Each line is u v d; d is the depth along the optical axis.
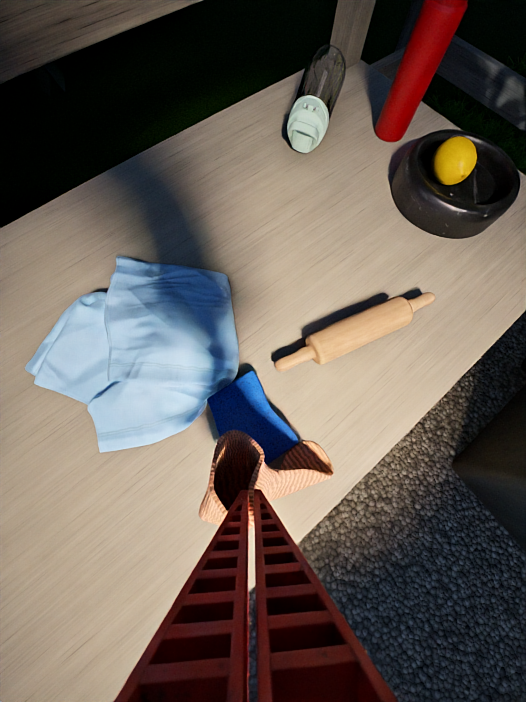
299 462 0.289
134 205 0.392
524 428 0.673
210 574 0.075
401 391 0.319
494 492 0.656
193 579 0.074
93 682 0.235
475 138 0.381
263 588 0.069
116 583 0.257
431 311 0.351
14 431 0.296
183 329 0.299
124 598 0.254
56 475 0.284
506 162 0.369
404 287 0.361
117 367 0.305
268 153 0.429
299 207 0.397
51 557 0.262
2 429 0.297
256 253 0.372
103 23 0.342
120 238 0.375
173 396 0.303
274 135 0.441
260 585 0.070
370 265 0.370
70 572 0.259
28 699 0.230
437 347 0.337
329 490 0.286
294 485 0.242
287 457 0.290
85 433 0.298
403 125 0.415
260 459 0.143
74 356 0.307
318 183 0.412
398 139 0.437
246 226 0.385
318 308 0.349
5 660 0.237
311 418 0.308
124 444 0.293
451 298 0.358
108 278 0.356
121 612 0.251
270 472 0.169
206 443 0.297
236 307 0.347
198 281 0.334
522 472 0.558
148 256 0.367
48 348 0.320
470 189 0.382
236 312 0.345
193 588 0.072
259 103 0.464
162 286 0.326
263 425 0.278
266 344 0.333
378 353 0.333
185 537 0.270
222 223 0.386
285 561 0.084
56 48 0.332
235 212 0.392
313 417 0.308
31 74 0.849
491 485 0.647
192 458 0.293
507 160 0.368
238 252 0.372
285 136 0.441
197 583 0.074
